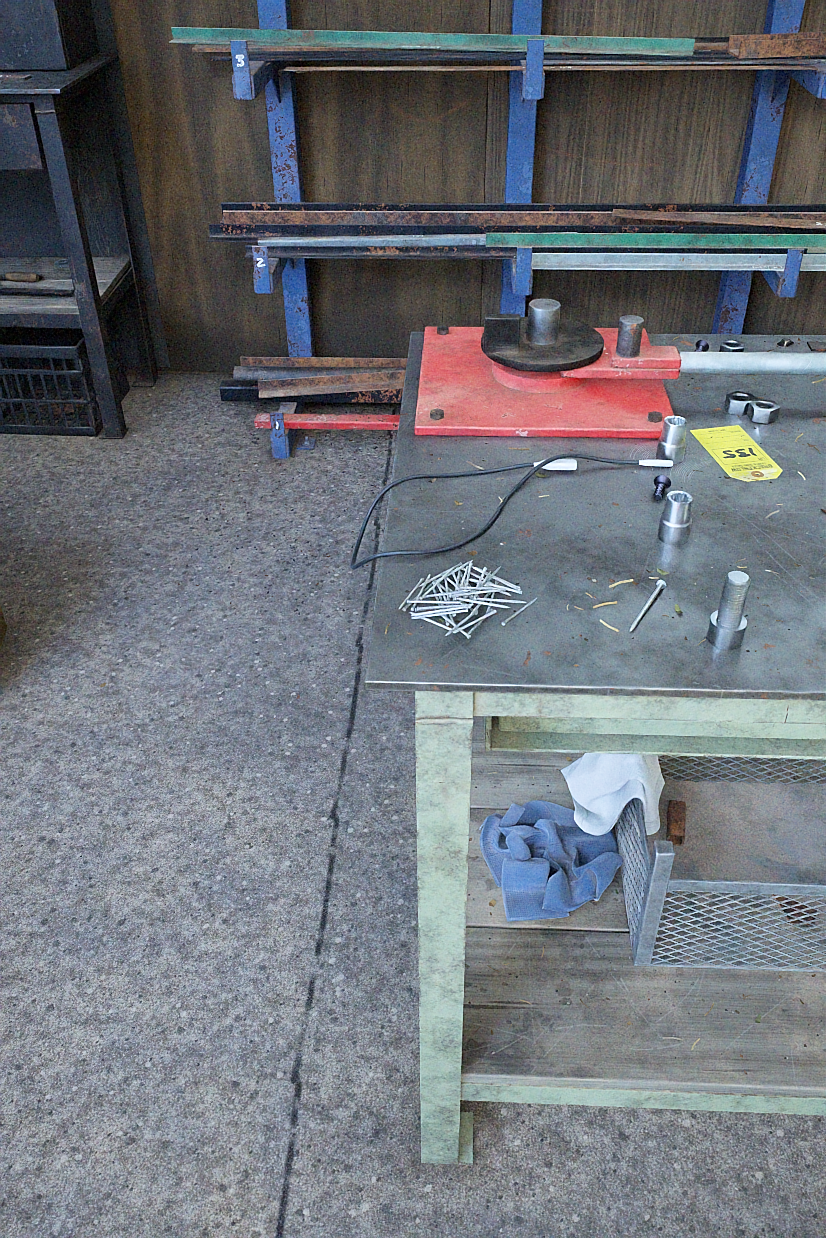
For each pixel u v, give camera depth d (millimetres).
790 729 1035
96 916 1717
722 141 2902
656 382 1260
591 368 1218
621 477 1102
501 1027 1314
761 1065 1270
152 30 2802
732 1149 1405
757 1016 1322
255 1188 1371
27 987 1613
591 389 1246
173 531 2658
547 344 1244
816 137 2884
